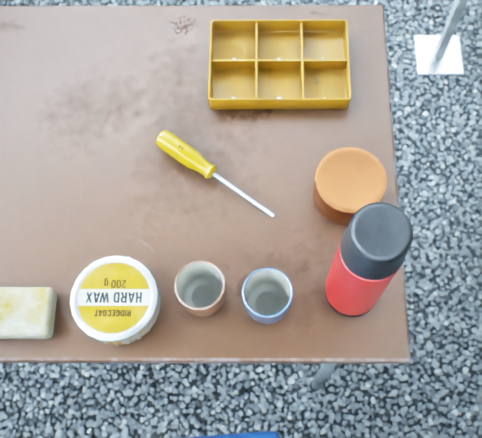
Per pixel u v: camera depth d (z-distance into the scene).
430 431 1.559
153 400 1.583
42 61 1.087
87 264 0.968
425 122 1.836
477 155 1.803
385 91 1.063
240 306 0.945
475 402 1.581
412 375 1.604
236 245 0.976
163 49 1.094
